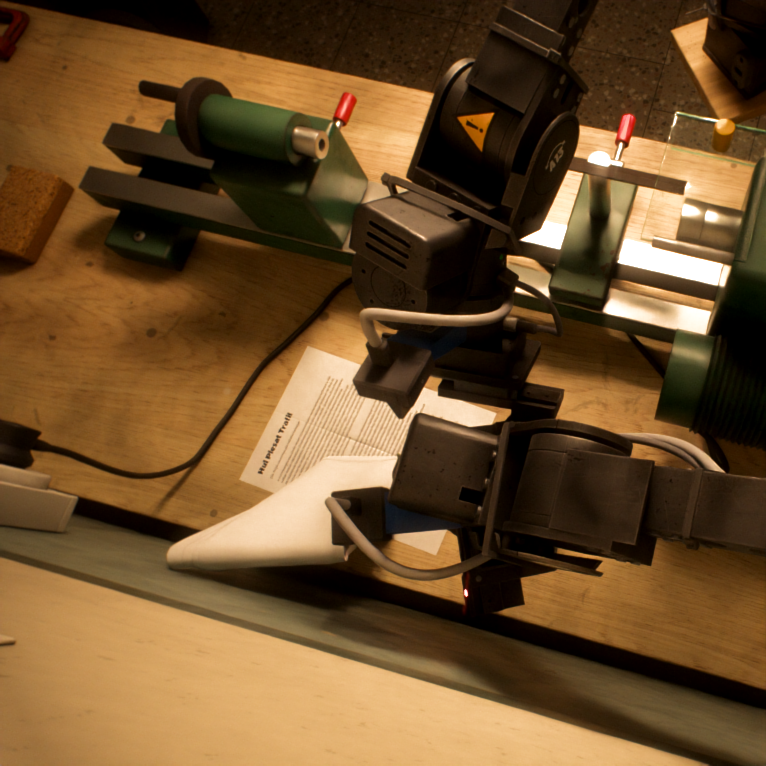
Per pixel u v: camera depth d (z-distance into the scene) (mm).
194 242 834
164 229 804
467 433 415
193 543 531
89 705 189
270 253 832
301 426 774
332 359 794
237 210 763
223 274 826
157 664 249
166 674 240
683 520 330
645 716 444
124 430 777
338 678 308
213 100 625
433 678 372
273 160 641
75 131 884
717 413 611
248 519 558
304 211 677
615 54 1927
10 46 907
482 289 473
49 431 778
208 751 180
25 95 900
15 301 822
